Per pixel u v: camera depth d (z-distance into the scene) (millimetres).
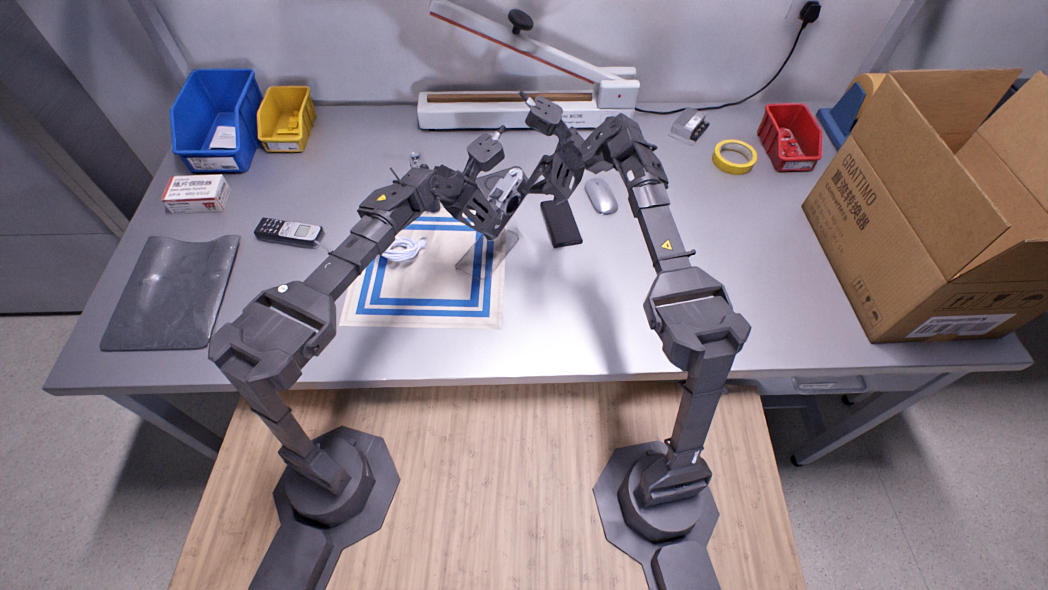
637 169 699
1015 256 707
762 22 1218
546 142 1258
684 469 730
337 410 971
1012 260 719
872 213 928
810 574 1439
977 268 738
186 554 828
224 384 885
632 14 1191
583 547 843
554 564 828
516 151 1238
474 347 931
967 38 1270
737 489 899
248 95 1184
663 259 648
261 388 554
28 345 1811
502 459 923
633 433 954
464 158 1221
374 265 1033
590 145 749
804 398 1533
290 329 567
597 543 847
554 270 1034
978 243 721
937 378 1063
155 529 1479
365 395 989
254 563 822
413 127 1283
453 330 950
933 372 949
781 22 1220
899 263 871
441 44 1235
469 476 905
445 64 1279
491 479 903
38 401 1694
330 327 582
